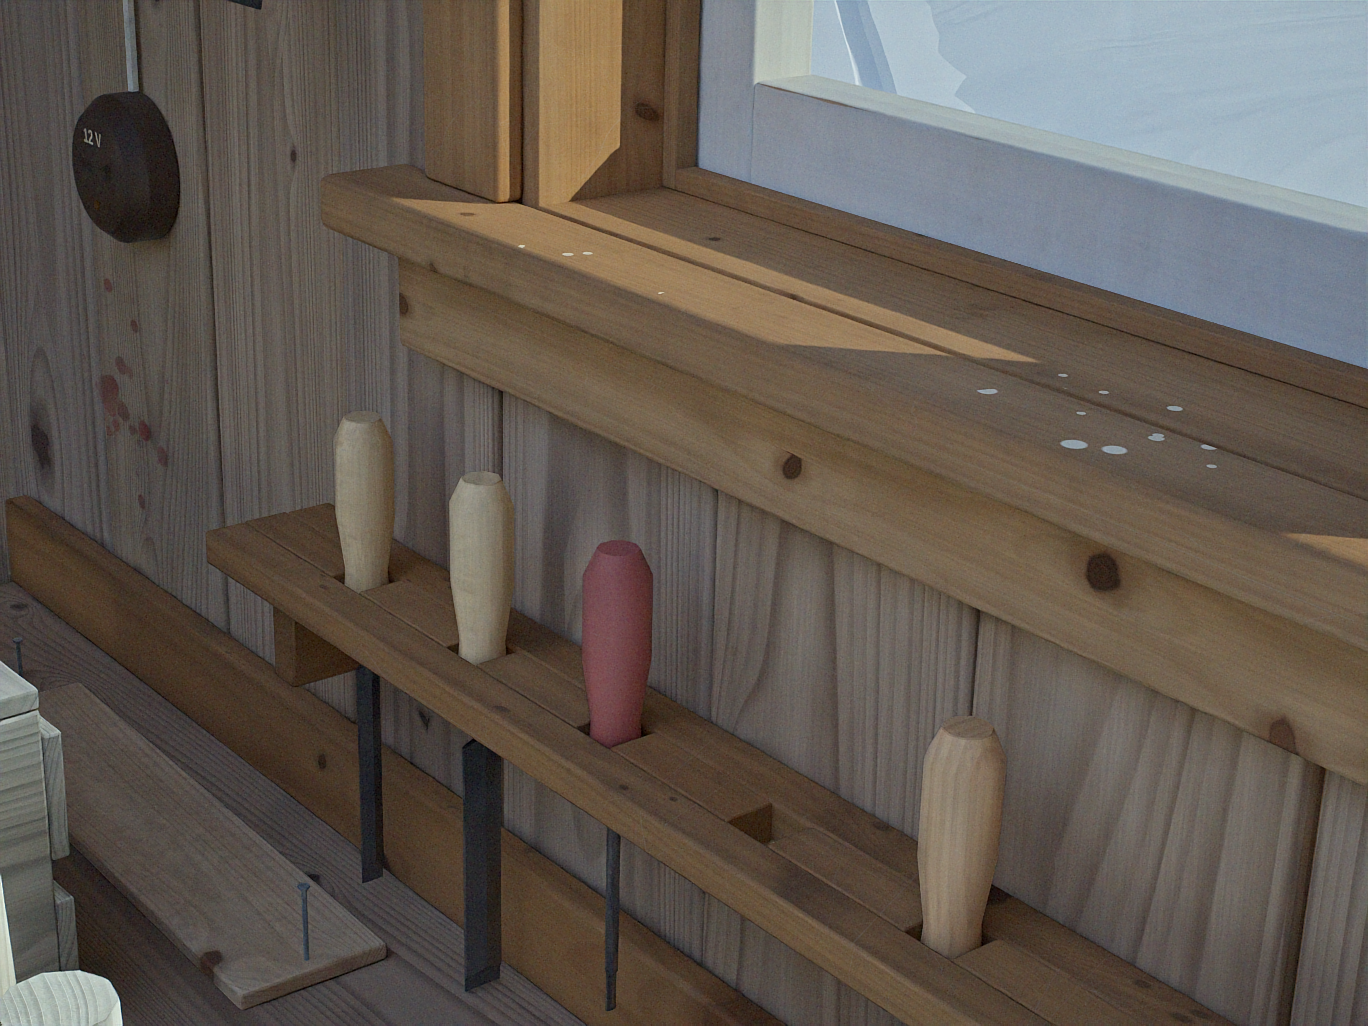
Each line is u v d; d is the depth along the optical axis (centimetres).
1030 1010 78.2
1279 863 75.2
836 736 92.2
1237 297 82.0
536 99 99.2
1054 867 83.7
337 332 117.7
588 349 97.5
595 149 101.8
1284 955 76.2
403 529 116.1
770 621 94.0
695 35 102.1
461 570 101.9
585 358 97.8
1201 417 75.8
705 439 92.4
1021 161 88.9
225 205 124.6
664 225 98.0
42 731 100.6
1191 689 74.7
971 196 91.4
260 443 127.1
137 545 142.8
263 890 117.0
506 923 111.9
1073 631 78.4
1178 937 79.5
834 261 93.2
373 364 115.1
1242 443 73.5
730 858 87.2
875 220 96.0
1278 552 66.2
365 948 112.2
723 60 101.6
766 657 94.7
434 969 112.4
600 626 94.1
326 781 124.1
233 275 125.5
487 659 103.6
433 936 115.2
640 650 94.8
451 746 116.8
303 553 114.3
